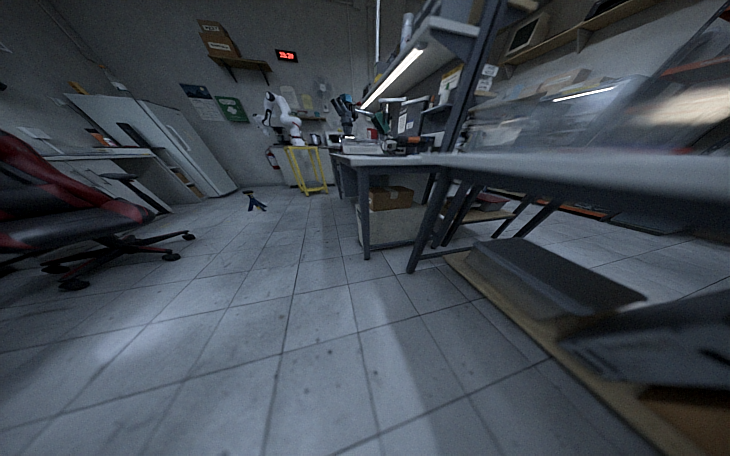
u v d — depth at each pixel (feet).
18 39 4.073
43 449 1.213
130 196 4.530
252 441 1.252
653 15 4.665
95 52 5.528
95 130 4.831
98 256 2.859
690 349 0.851
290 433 1.289
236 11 5.624
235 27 5.851
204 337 1.946
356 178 5.800
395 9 6.459
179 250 3.633
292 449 1.220
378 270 3.063
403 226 3.321
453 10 1.764
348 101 3.372
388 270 3.065
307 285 2.710
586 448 1.232
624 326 1.200
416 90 3.215
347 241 4.043
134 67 5.938
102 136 4.954
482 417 1.374
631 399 1.143
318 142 8.706
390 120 4.588
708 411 0.898
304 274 2.952
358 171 1.840
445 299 2.471
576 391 1.527
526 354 1.804
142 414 1.377
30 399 1.455
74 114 4.729
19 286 2.651
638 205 0.571
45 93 4.294
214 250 3.641
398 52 2.877
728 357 0.765
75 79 4.922
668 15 4.481
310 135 8.507
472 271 2.360
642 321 1.164
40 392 1.497
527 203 3.324
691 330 0.836
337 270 3.056
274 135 8.520
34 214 2.536
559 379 1.607
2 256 2.764
